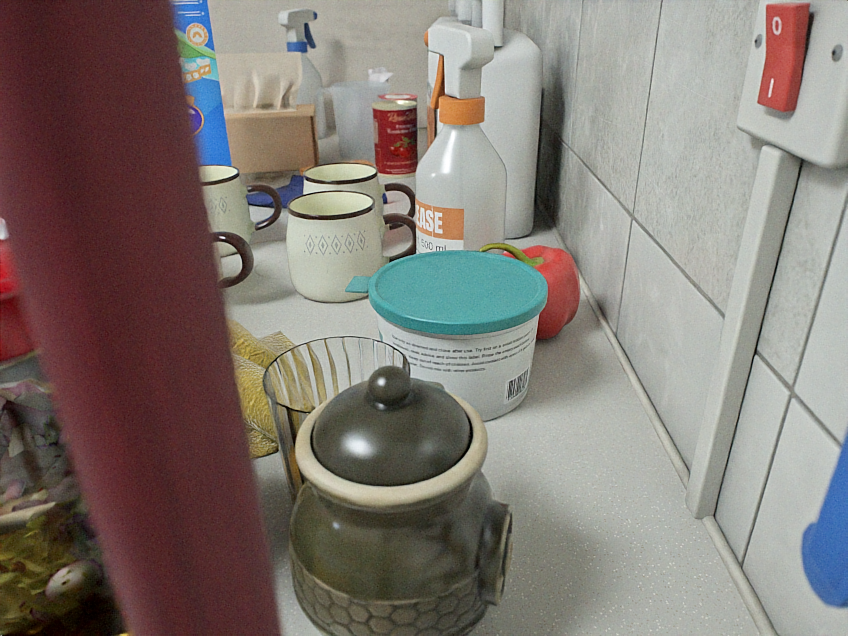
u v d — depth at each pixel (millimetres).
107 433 73
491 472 404
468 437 259
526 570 336
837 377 252
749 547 323
